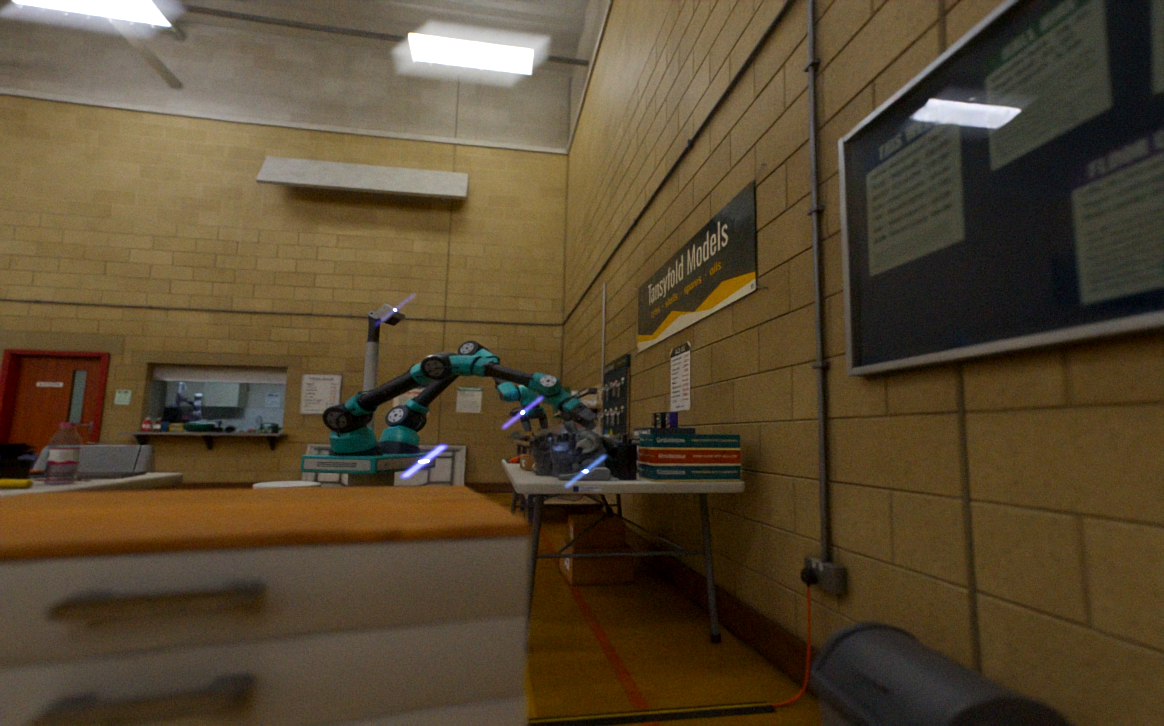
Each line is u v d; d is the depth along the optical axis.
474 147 7.859
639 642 2.052
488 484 7.335
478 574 0.726
